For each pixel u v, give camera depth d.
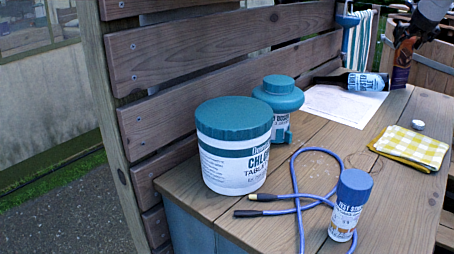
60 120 1.913
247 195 0.452
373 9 1.482
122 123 0.415
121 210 1.590
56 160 1.962
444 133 0.602
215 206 0.431
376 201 0.424
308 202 0.433
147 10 0.385
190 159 0.540
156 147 0.479
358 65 1.382
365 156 0.535
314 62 0.864
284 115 0.555
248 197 0.448
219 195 0.453
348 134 0.611
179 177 0.493
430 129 0.621
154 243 0.544
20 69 1.591
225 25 0.516
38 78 1.704
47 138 1.867
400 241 0.350
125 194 0.515
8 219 1.448
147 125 0.451
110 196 1.693
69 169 1.923
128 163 0.466
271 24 0.626
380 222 0.385
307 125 0.650
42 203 1.599
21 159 1.743
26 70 1.624
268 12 0.604
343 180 0.327
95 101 0.446
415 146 0.542
